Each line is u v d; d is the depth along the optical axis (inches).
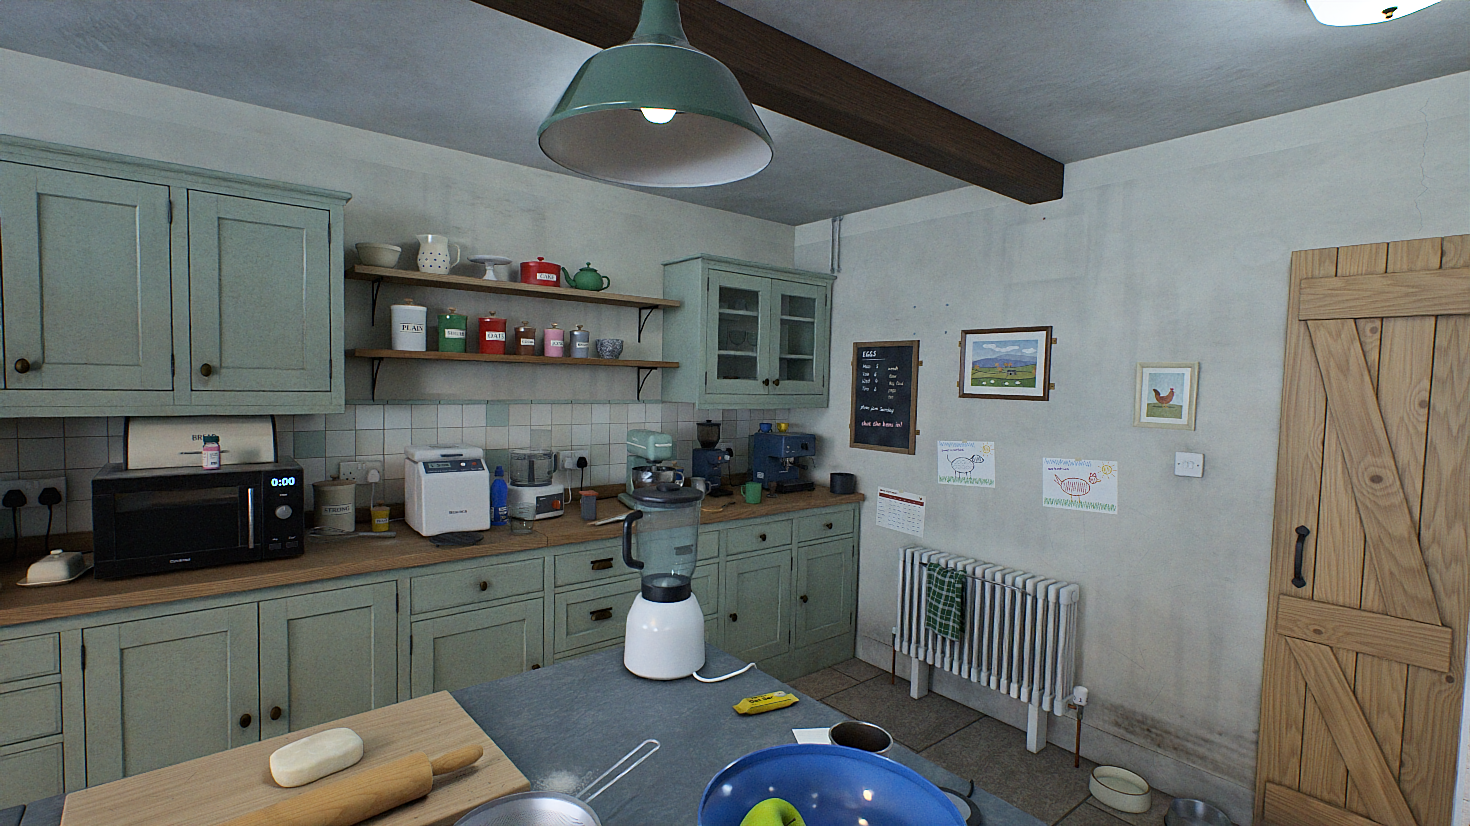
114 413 76.49
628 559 51.07
